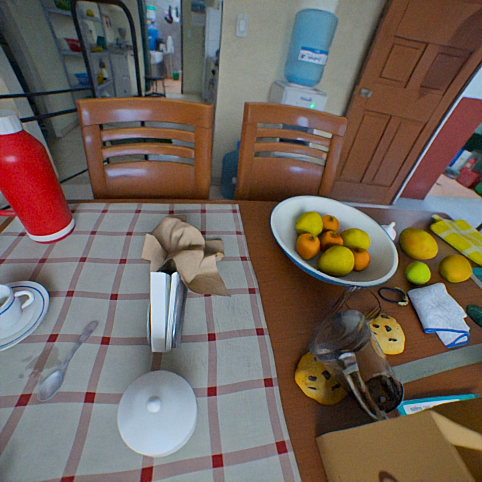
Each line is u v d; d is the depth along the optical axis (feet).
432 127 5.954
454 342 1.383
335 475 0.803
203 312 1.388
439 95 5.420
